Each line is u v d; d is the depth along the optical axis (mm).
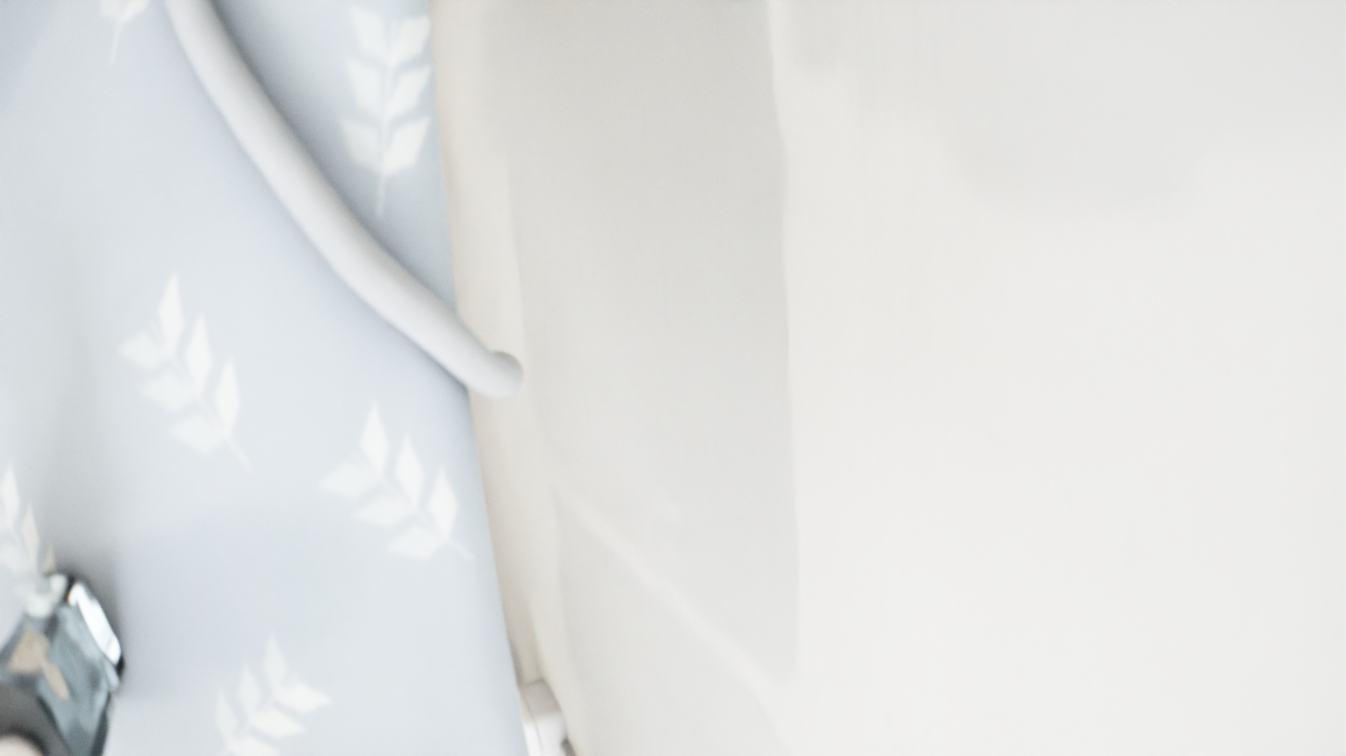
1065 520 185
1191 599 149
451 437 144
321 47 120
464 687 151
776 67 266
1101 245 163
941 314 216
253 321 123
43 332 102
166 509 120
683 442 389
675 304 371
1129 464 164
